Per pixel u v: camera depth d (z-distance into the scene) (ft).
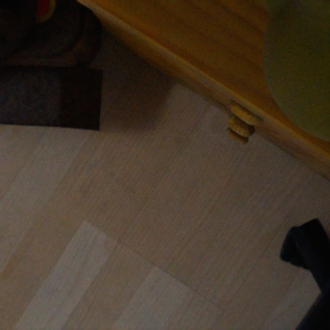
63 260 3.607
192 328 3.545
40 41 2.975
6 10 2.860
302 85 0.208
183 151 3.574
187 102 3.580
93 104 3.295
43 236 3.618
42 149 3.632
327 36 0.196
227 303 3.535
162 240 3.570
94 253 3.595
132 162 3.593
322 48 0.198
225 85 1.120
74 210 3.609
